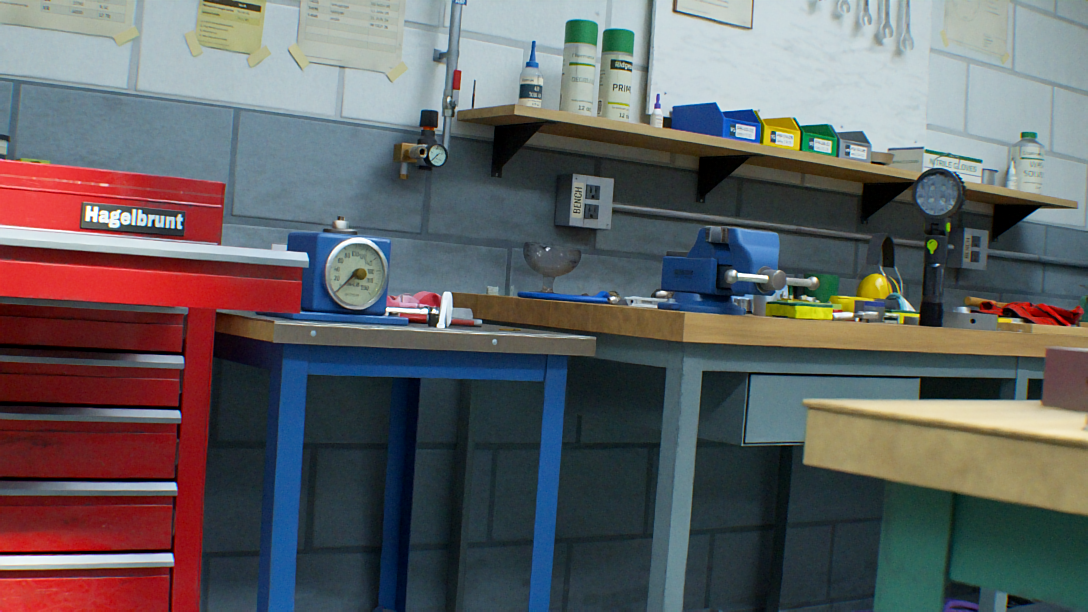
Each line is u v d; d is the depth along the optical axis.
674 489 2.156
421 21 2.650
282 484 1.940
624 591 2.982
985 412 0.633
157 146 2.360
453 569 2.658
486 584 2.778
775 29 3.142
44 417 1.763
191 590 1.901
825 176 3.276
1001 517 0.587
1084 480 0.519
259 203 2.473
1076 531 0.555
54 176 1.775
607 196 2.850
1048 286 3.837
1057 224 3.855
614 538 2.963
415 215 2.658
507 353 2.155
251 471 2.480
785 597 3.266
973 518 0.599
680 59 2.982
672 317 2.140
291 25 2.497
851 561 3.394
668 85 2.965
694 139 2.785
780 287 2.153
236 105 2.443
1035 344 2.641
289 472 1.945
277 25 2.481
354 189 2.582
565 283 2.864
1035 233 3.792
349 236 2.030
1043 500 0.534
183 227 1.879
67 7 2.254
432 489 2.699
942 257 2.522
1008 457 0.550
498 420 2.781
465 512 2.692
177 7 2.369
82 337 1.806
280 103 2.491
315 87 2.530
